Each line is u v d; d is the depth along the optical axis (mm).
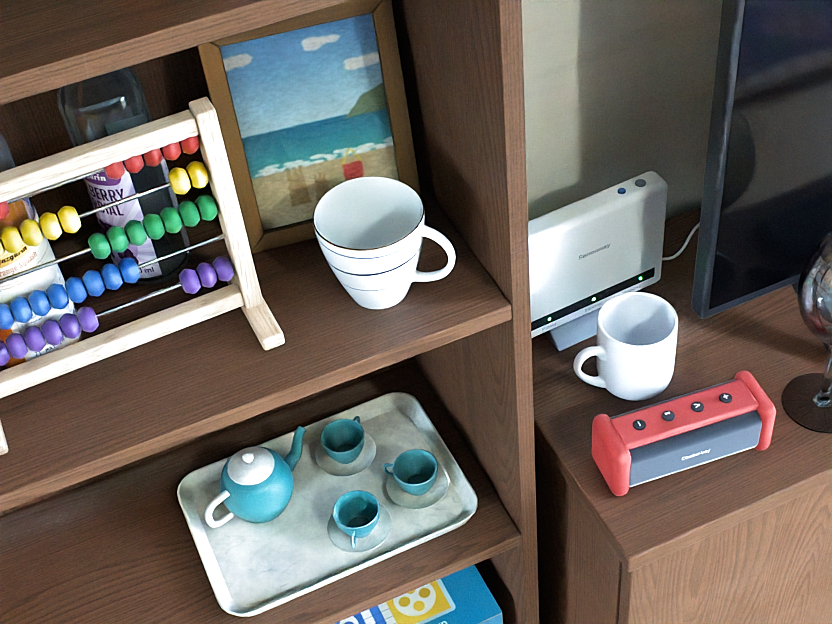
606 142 1405
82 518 1341
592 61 1316
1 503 933
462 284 1052
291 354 1009
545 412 1296
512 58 857
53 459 949
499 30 838
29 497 941
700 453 1196
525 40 1259
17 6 771
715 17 1348
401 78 1047
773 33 1057
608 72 1336
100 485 1373
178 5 753
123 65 737
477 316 1022
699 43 1364
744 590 1334
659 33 1329
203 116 893
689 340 1353
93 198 1025
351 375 1003
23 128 1060
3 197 864
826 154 1196
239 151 1046
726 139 1123
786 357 1321
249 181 1063
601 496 1210
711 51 1379
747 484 1204
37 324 979
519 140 911
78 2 768
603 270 1339
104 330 1051
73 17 754
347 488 1334
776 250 1265
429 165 1119
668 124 1428
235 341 1027
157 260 970
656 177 1307
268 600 1239
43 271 962
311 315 1041
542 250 1269
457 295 1043
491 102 904
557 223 1267
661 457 1179
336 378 998
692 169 1496
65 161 870
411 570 1253
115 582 1275
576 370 1248
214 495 1344
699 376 1313
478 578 1435
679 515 1185
